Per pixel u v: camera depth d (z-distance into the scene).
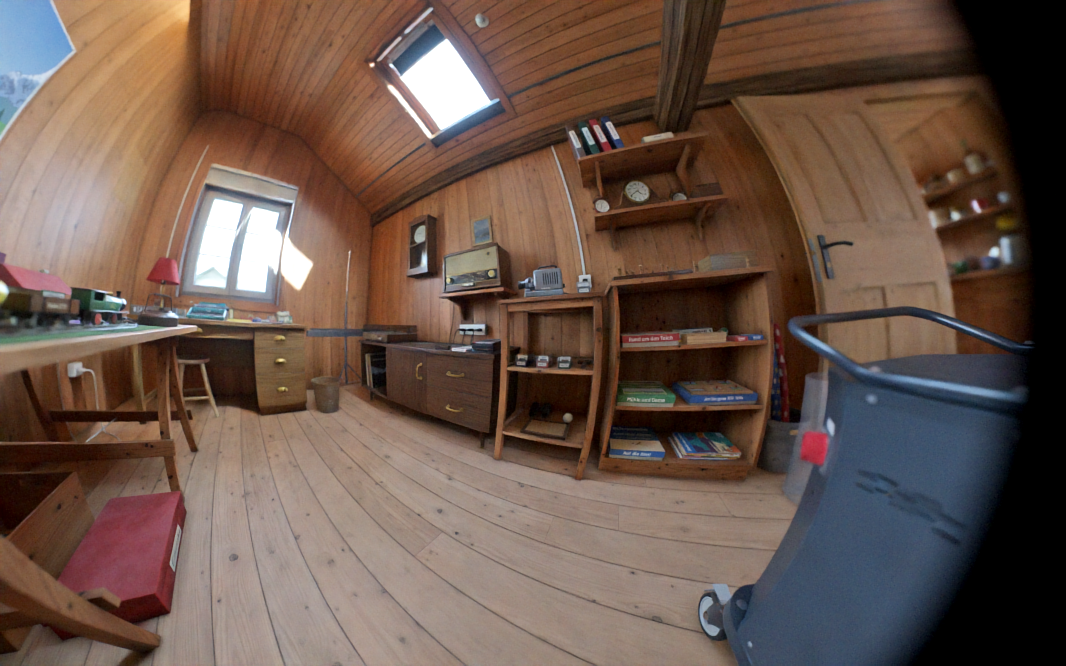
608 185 0.939
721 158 0.370
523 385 1.240
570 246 1.144
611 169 0.817
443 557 0.360
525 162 1.356
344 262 2.472
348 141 1.877
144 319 0.351
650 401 0.538
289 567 0.239
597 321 0.702
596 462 0.692
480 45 0.805
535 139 1.247
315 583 0.217
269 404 1.205
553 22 0.501
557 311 1.151
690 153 0.452
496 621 0.144
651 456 0.468
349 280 2.515
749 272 0.252
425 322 1.966
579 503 0.480
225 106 1.089
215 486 0.413
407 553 0.374
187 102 0.662
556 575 0.230
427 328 1.943
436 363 1.290
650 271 0.786
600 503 0.438
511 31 0.652
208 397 0.926
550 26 0.532
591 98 0.820
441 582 0.271
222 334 1.026
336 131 1.784
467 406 1.105
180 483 0.295
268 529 0.342
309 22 0.633
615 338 0.701
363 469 0.836
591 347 1.015
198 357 0.980
